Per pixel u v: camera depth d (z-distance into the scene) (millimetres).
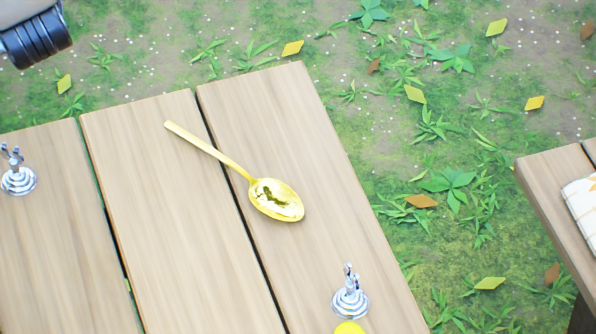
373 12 2651
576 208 1767
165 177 1437
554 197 1798
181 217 1403
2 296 1341
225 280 1352
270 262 1366
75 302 1336
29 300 1338
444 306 2216
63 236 1388
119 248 1382
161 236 1387
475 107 2491
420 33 2619
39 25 1170
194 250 1376
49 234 1389
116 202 1416
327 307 1332
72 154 1458
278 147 1463
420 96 2505
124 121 1487
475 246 2291
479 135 2448
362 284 1349
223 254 1373
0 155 1457
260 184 1421
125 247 1379
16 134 1476
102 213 1408
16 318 1324
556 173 1825
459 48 2586
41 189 1427
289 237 1386
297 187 1428
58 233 1390
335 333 1284
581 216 1758
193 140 1458
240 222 1399
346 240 1384
